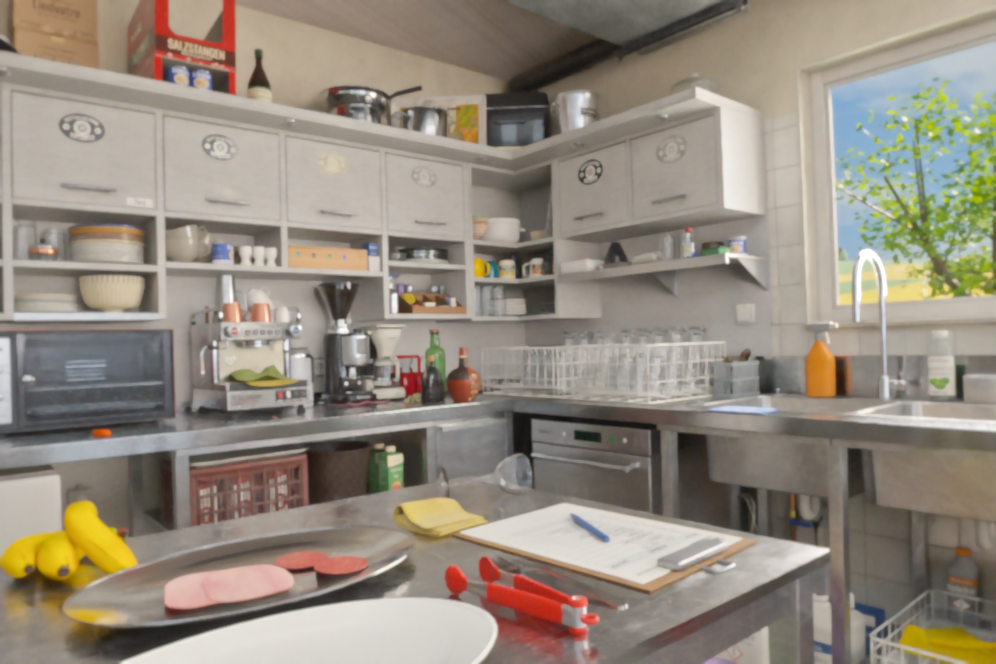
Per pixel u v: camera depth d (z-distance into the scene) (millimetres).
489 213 3700
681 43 3026
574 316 3290
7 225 2084
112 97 2254
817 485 2039
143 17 2375
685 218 2764
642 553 807
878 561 2432
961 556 2148
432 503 996
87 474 2466
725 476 2277
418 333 3401
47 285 2394
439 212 3135
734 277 2854
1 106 2079
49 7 2252
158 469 2621
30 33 2216
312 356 2784
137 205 2325
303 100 3039
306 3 2868
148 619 637
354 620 615
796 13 2623
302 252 2717
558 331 3650
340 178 2820
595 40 3194
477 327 3639
